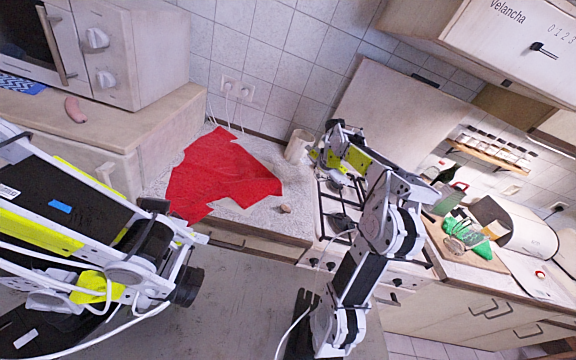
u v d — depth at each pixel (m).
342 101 0.938
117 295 0.286
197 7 0.796
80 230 0.215
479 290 0.851
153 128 0.596
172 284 0.266
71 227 0.210
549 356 1.484
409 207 0.353
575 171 1.163
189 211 0.636
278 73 0.928
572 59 0.435
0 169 0.221
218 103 1.032
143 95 0.607
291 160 1.028
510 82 0.542
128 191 0.591
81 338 0.366
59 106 0.531
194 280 0.328
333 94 0.973
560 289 1.023
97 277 0.267
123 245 0.241
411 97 0.911
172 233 0.291
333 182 1.075
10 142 0.195
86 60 0.513
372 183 0.348
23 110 0.482
